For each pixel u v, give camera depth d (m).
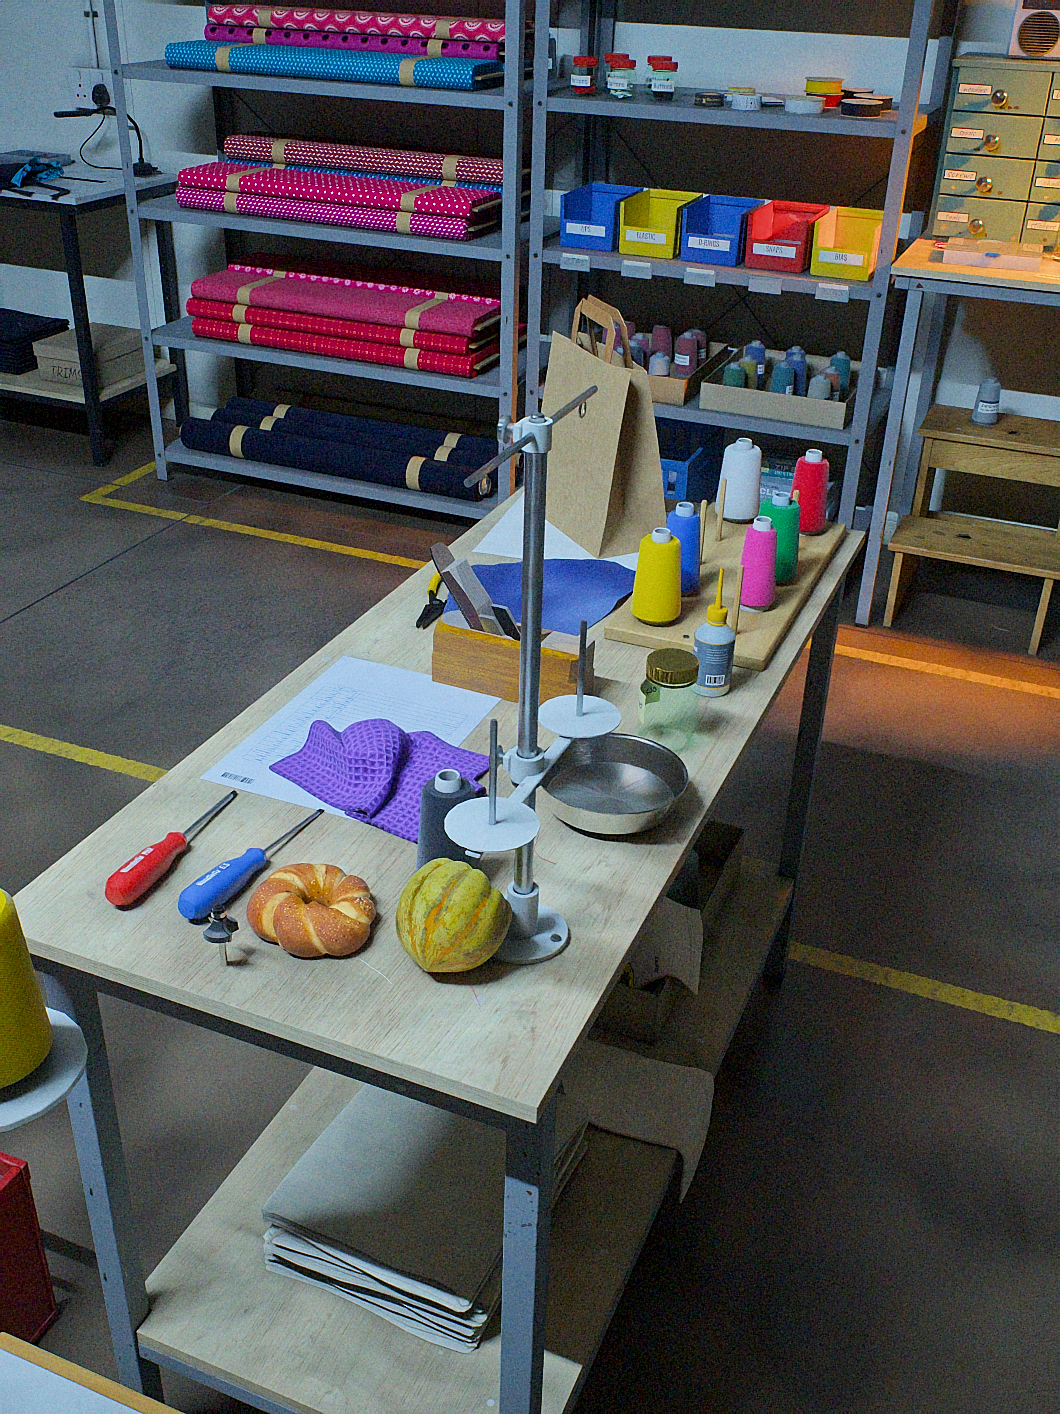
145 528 4.018
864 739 3.085
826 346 3.874
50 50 4.409
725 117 3.260
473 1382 1.471
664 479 3.786
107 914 1.212
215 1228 1.632
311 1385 1.463
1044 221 3.276
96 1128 1.357
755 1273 1.860
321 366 3.939
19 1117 0.714
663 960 1.922
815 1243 1.904
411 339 3.812
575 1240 1.631
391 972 1.156
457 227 3.613
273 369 4.621
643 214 3.677
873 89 3.464
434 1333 1.514
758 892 2.224
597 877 1.278
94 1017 1.311
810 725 2.119
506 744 1.478
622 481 1.914
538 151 3.466
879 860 2.687
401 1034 1.092
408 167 3.843
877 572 3.520
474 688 1.572
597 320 1.843
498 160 3.786
